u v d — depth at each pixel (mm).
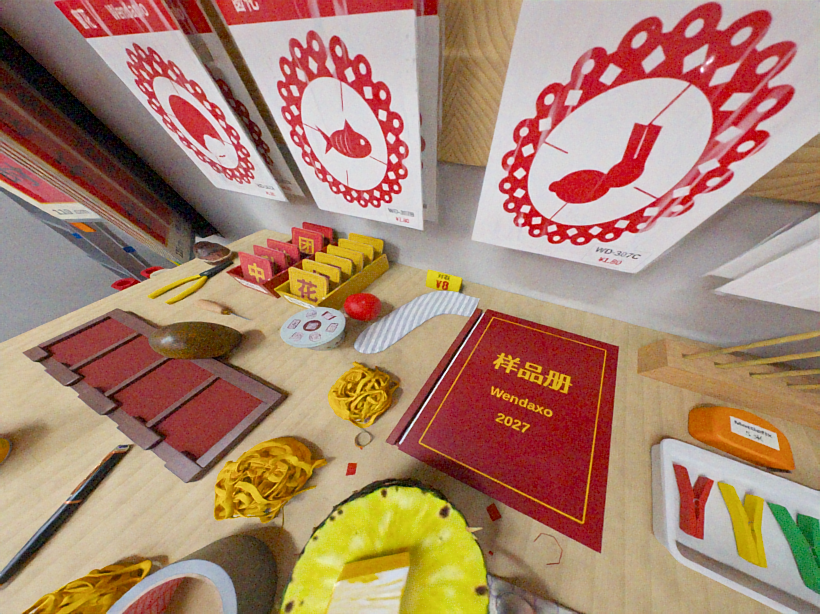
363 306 341
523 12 130
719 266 261
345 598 121
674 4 111
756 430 242
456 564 147
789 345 308
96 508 227
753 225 219
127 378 314
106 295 1361
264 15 178
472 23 176
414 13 147
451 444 243
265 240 579
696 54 120
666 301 326
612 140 160
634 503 227
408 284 458
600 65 135
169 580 178
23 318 1160
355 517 154
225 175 378
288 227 572
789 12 102
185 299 433
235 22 190
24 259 1084
